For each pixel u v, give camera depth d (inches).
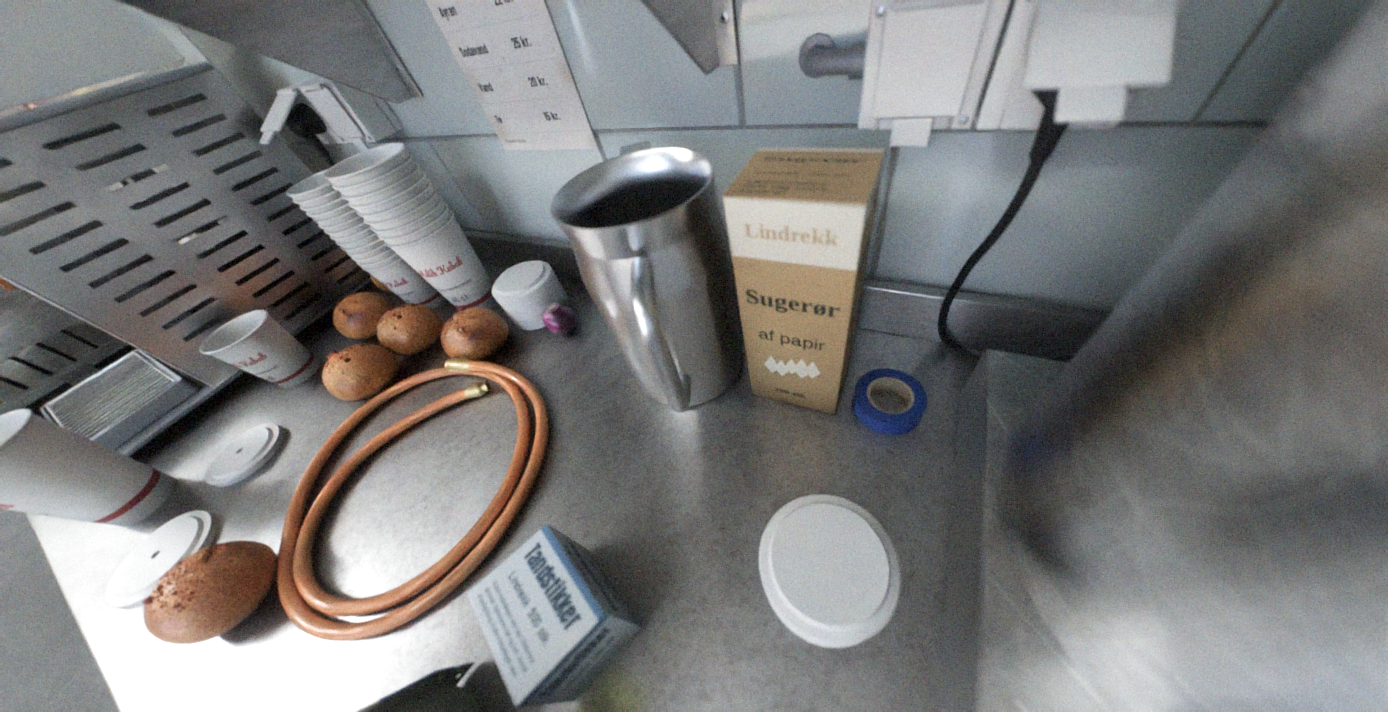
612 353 18.43
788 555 10.15
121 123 16.67
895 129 9.80
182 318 20.14
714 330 13.07
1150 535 5.04
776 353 12.91
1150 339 5.11
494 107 16.80
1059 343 13.48
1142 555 5.19
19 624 53.23
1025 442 8.24
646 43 12.50
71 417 21.30
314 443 17.89
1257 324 3.76
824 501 11.05
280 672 11.65
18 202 14.98
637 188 13.30
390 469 16.13
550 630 8.76
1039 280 13.07
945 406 13.78
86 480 14.93
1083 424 6.26
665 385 10.94
